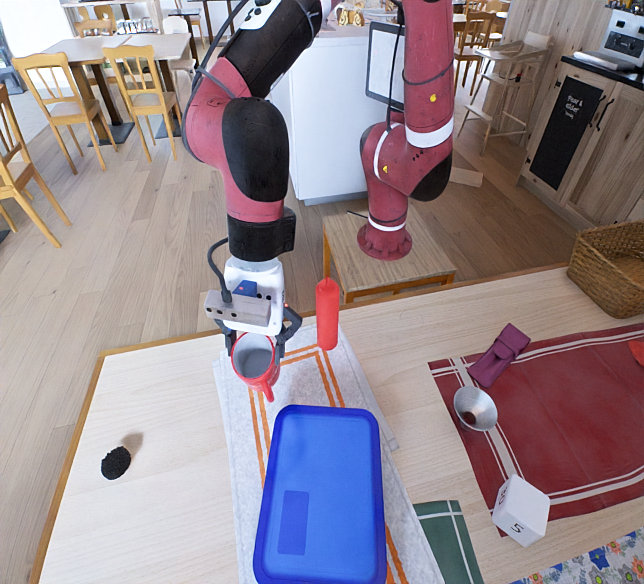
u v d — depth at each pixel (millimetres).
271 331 516
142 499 583
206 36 7779
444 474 614
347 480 537
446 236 2448
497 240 2418
